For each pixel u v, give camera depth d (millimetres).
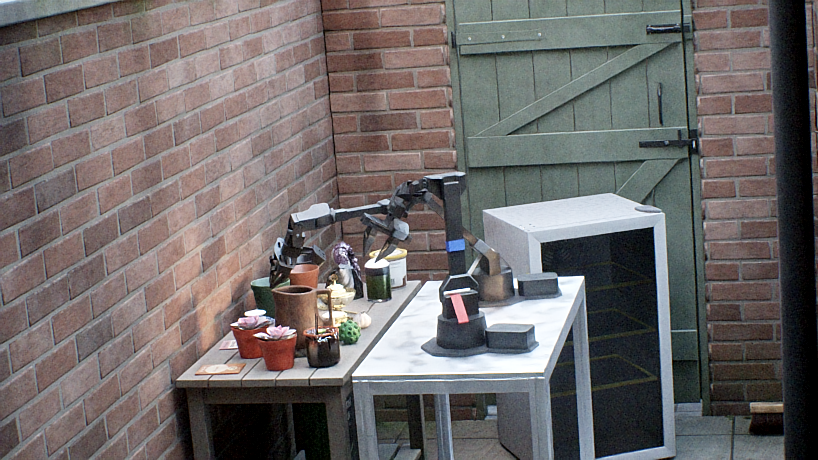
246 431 4958
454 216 4222
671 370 5522
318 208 4597
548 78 5871
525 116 5897
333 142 6122
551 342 4258
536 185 5963
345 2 5963
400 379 4097
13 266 3465
